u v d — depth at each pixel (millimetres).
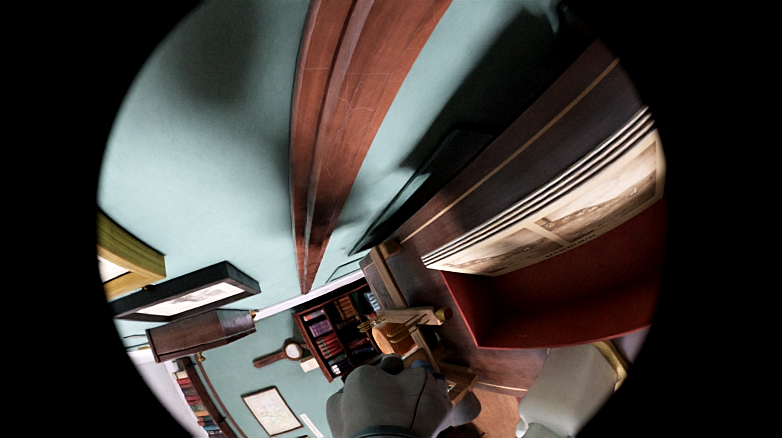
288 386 1503
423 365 219
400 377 125
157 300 114
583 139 84
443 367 287
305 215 166
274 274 337
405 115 120
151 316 151
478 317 162
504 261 135
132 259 54
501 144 144
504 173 151
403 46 55
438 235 244
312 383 1622
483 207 180
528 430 63
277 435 1096
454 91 113
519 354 168
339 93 66
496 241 103
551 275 129
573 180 56
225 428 812
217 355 1319
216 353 1324
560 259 120
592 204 60
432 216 244
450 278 169
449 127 156
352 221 273
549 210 70
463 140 176
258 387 1356
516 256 124
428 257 149
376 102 79
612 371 55
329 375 1533
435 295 281
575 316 92
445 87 106
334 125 81
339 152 101
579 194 57
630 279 63
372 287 482
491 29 65
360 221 290
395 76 76
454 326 261
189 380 880
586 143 83
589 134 79
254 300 514
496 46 78
